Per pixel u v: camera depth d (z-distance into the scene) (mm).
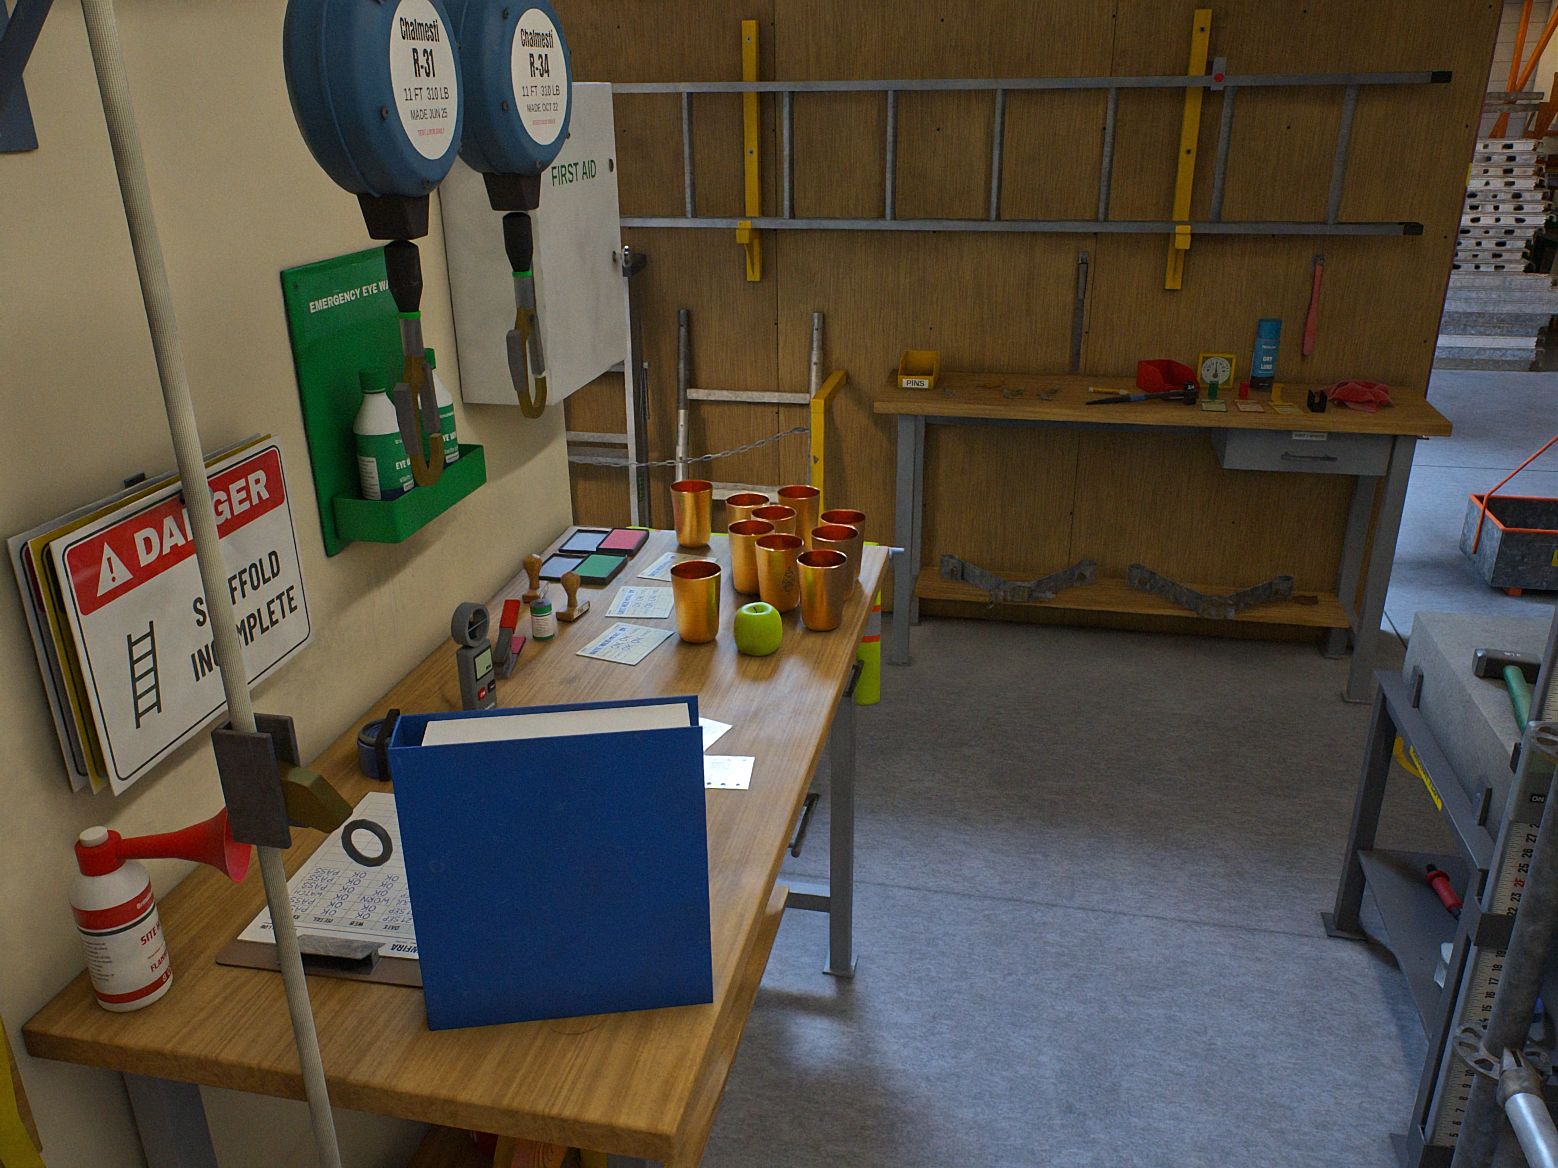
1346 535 3746
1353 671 3560
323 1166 1053
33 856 1140
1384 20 3269
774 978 2513
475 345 1876
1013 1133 2139
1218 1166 2070
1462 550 4603
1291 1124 2151
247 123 1366
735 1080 2258
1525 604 4231
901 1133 2141
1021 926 2658
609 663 1827
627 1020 1132
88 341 1161
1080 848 2924
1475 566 4458
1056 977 2507
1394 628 4059
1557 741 1575
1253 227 3405
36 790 1138
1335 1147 2105
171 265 1263
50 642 1119
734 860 1362
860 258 3788
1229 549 3887
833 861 2426
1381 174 3405
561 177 1854
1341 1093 2216
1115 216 3589
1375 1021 2382
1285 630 3947
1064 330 3741
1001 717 3526
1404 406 3375
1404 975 2198
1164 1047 2324
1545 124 9255
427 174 900
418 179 891
